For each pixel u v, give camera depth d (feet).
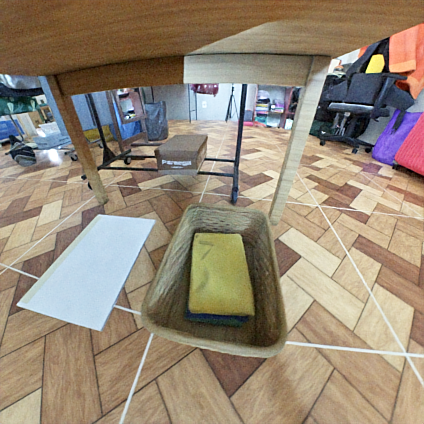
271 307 0.907
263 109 8.145
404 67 3.213
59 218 2.104
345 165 3.904
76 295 1.225
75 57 0.955
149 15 0.542
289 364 0.900
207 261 1.308
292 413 0.718
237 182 2.225
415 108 3.918
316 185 2.908
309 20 0.548
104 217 2.087
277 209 1.851
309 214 2.184
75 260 1.513
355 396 0.746
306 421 0.688
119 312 1.167
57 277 1.346
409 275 1.346
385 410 0.685
